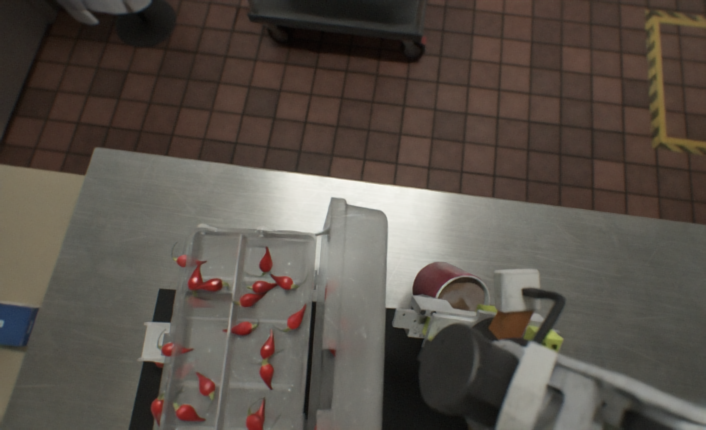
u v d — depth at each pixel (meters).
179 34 1.699
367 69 1.669
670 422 0.177
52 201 0.725
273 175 0.585
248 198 0.575
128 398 0.505
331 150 1.572
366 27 1.475
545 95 1.651
